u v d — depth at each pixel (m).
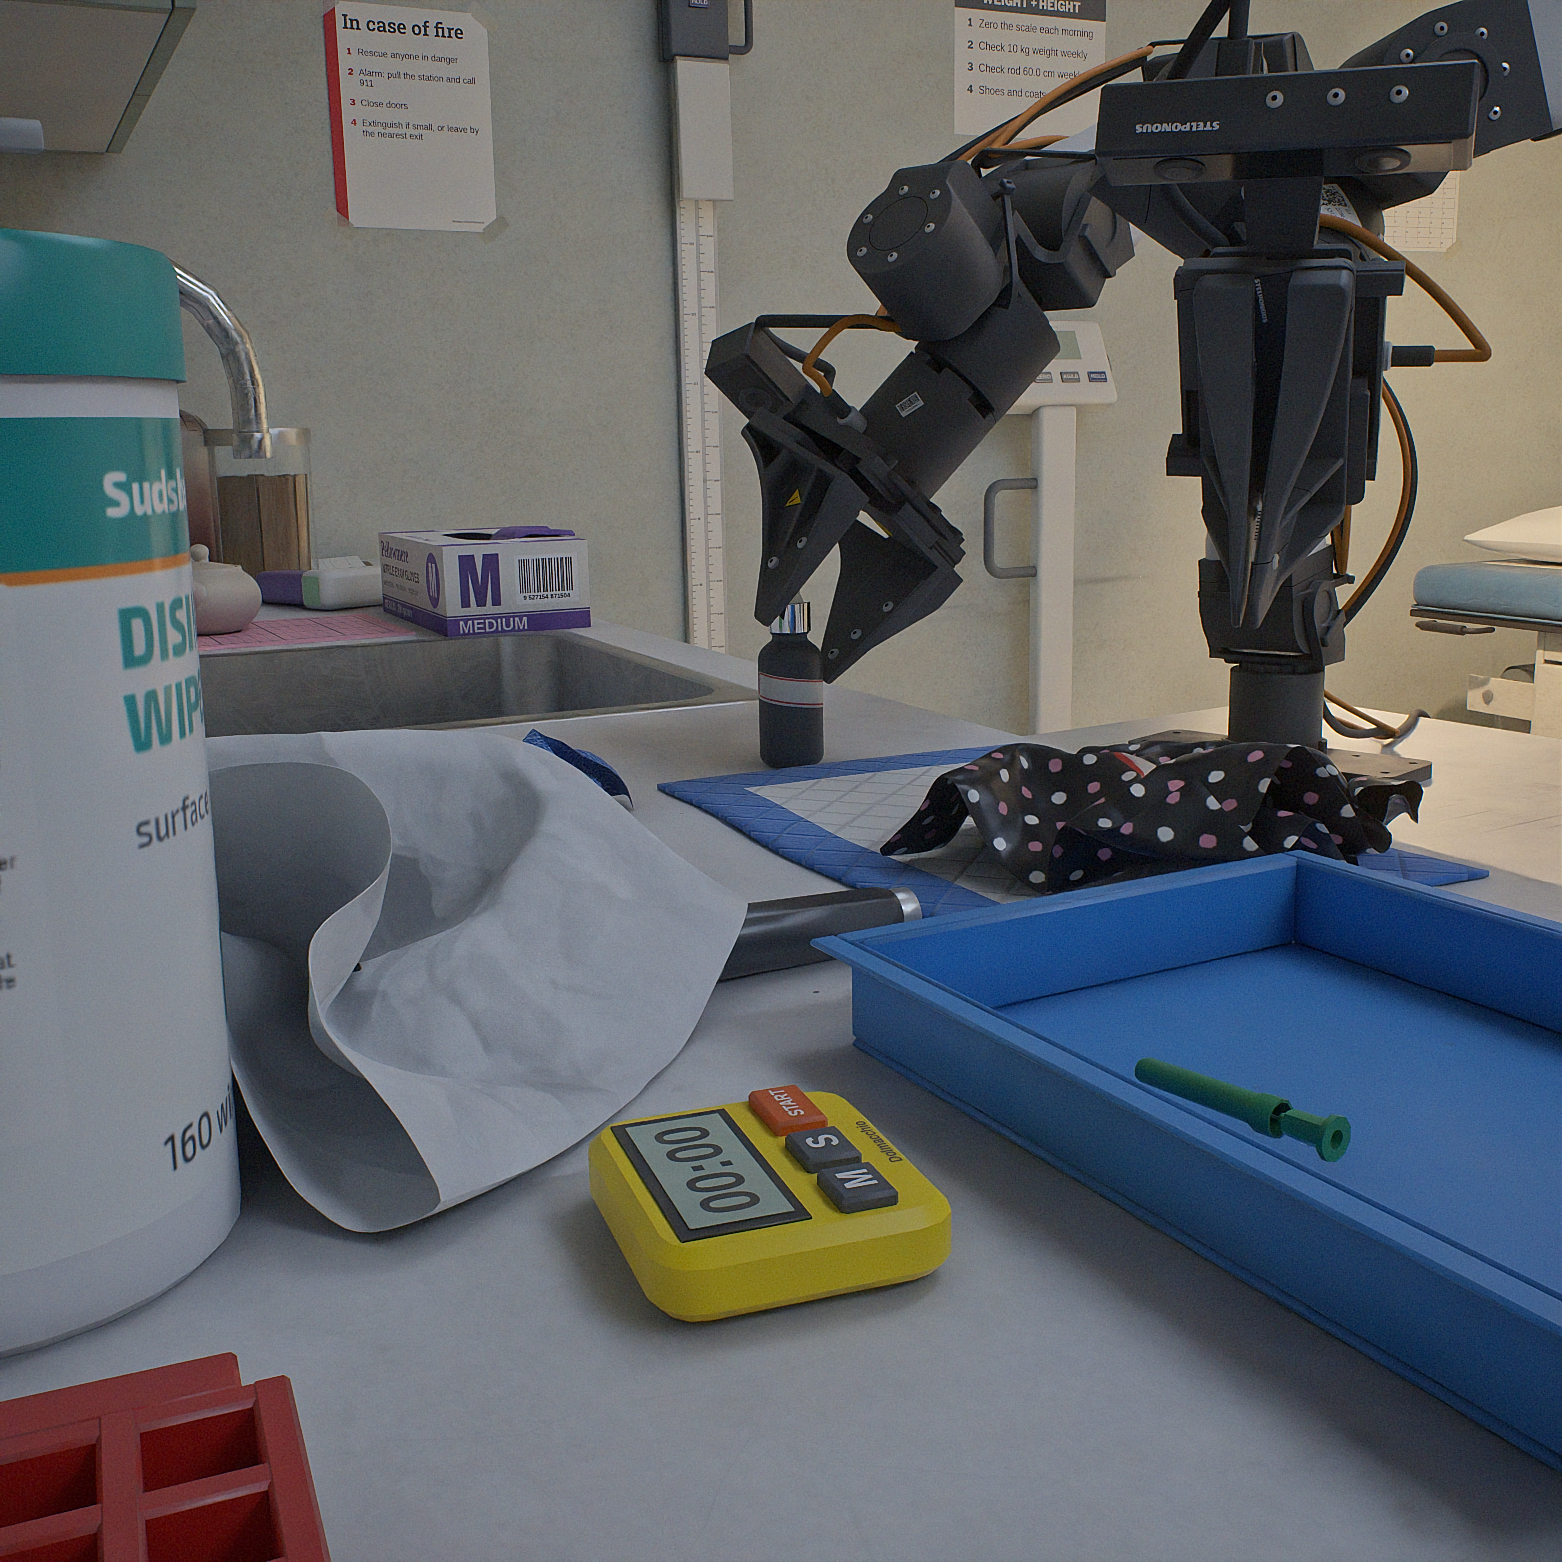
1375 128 0.556
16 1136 0.301
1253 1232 0.321
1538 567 2.736
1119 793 0.569
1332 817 0.581
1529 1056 0.430
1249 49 0.584
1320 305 0.587
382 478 2.299
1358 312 0.618
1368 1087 0.413
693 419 2.461
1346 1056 0.433
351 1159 0.387
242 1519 0.212
